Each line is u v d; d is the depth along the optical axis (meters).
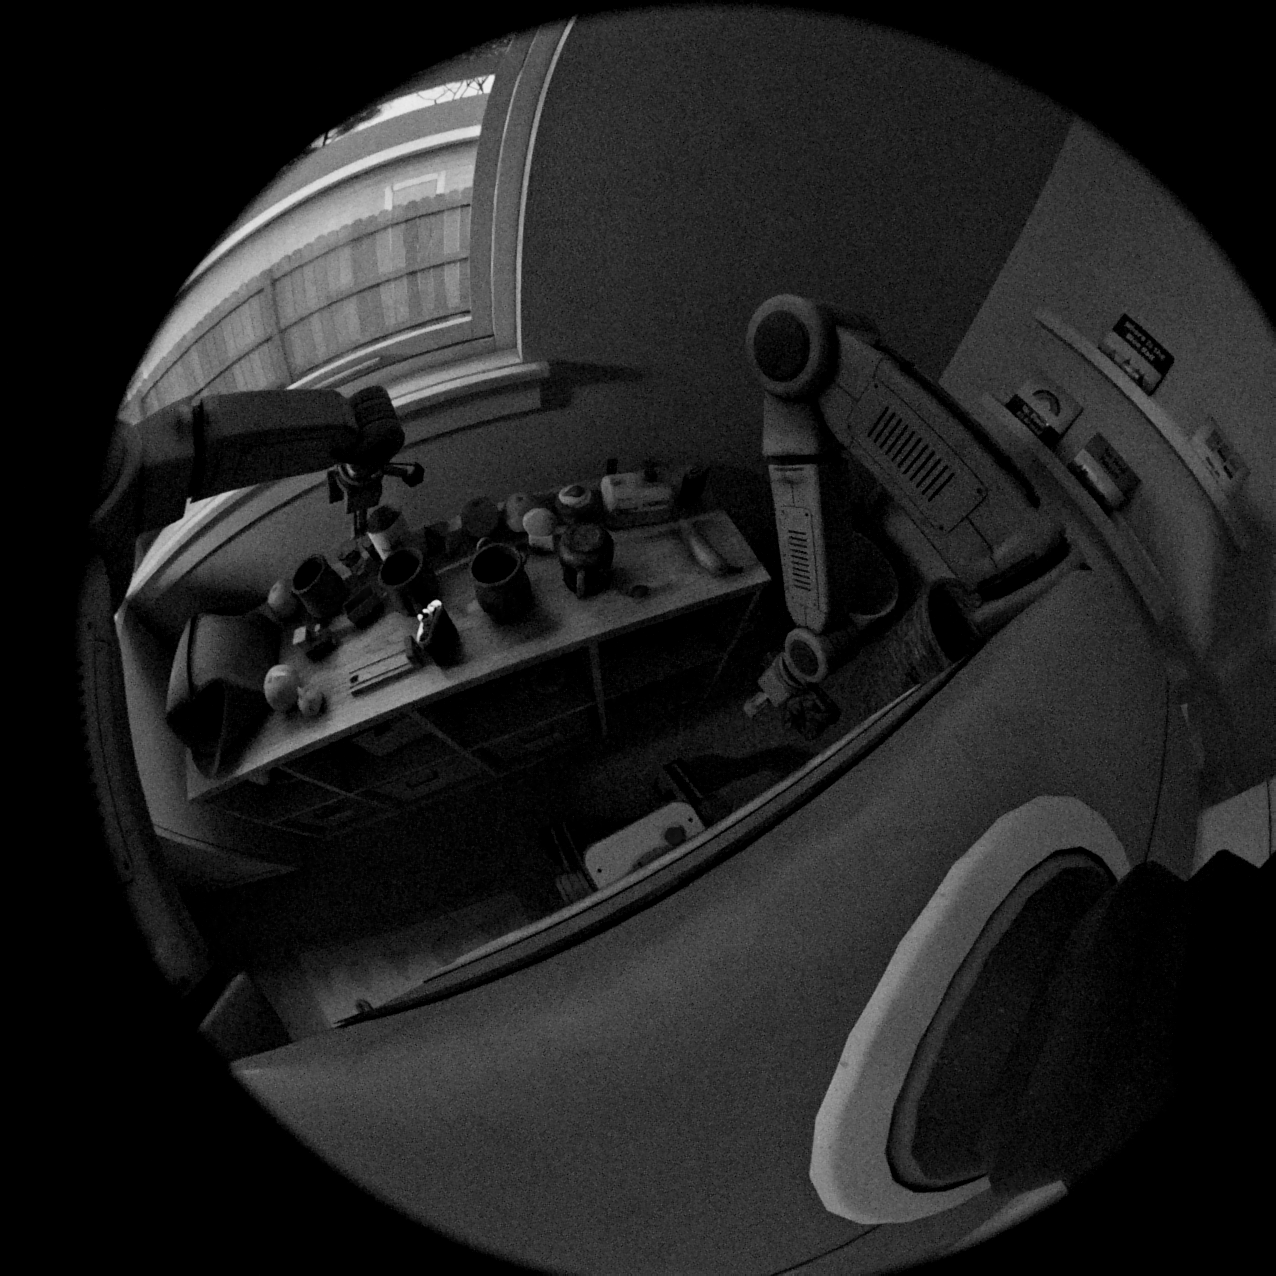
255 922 0.424
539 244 0.322
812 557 0.396
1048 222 0.321
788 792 0.149
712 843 0.133
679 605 0.666
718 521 0.786
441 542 0.593
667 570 0.696
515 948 0.097
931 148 0.229
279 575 0.457
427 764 0.682
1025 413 0.729
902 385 0.225
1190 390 0.277
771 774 1.196
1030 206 0.317
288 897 0.558
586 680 0.865
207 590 0.310
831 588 0.407
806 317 0.238
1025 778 0.058
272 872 0.494
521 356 0.479
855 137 0.234
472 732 0.744
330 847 0.718
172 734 0.221
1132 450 0.520
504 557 0.553
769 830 0.088
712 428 0.825
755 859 0.065
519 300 0.399
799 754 1.248
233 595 0.379
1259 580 0.253
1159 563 0.553
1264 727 0.255
